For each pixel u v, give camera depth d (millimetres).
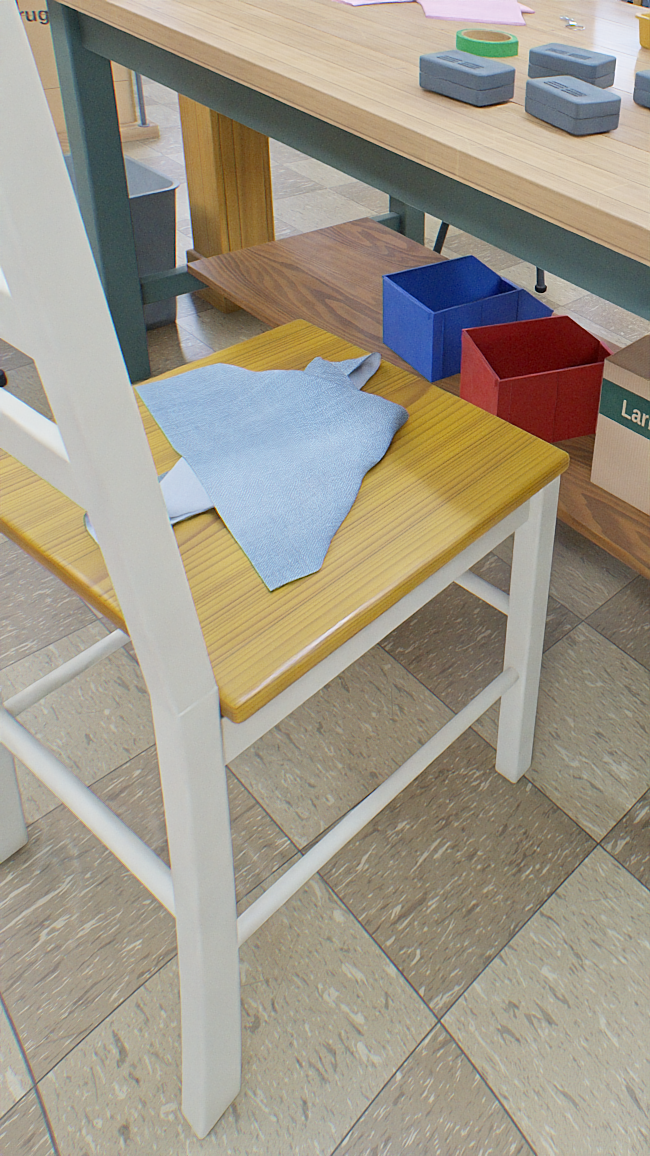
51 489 835
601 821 1105
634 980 963
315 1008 916
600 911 1017
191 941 747
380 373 1053
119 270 1669
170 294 1778
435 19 1390
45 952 946
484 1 1494
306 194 2661
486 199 989
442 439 957
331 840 870
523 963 965
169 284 1769
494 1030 914
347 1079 876
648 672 1301
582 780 1148
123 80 2830
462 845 1063
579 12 1572
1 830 992
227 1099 852
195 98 1316
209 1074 815
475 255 2429
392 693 1227
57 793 851
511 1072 889
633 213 794
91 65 1513
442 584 867
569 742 1192
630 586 1439
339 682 1233
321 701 1206
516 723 1091
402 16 1381
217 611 734
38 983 927
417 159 934
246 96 1231
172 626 606
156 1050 888
